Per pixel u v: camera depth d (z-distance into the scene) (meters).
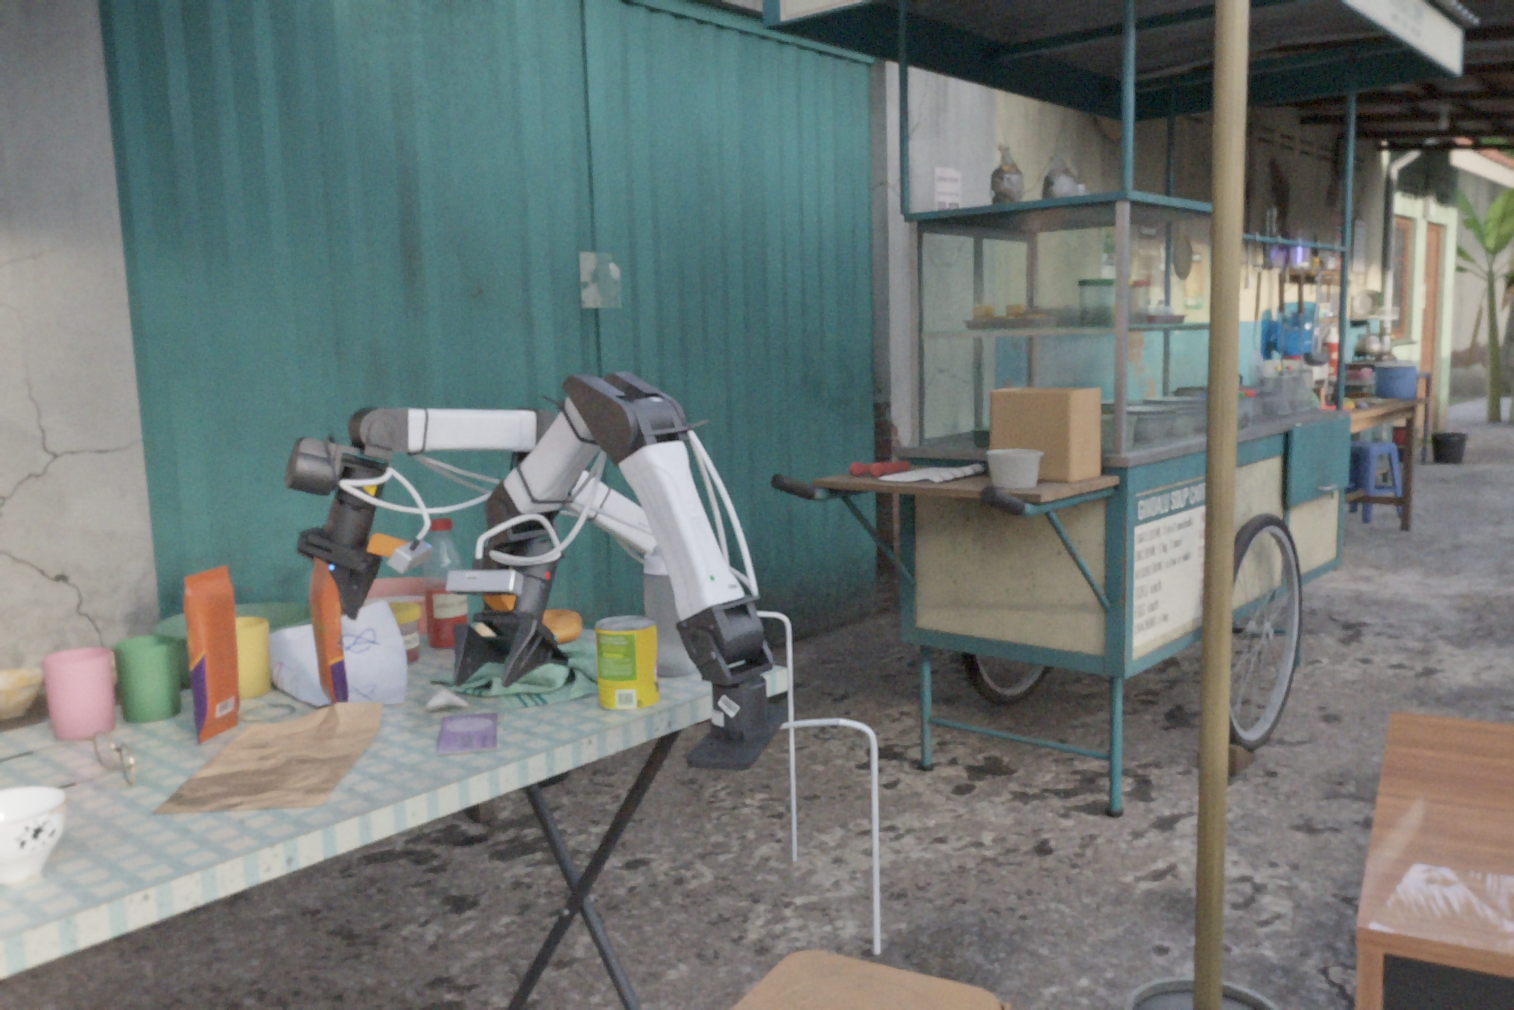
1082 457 2.727
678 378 4.207
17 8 2.555
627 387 1.455
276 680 1.643
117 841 1.147
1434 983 0.847
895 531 5.152
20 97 2.571
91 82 2.673
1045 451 2.729
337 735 1.435
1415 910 0.884
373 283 3.314
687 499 1.387
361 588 1.645
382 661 1.673
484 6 3.522
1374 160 10.081
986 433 3.096
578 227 3.829
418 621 2.913
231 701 1.457
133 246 2.824
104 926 1.018
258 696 1.618
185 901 1.069
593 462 3.958
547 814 1.869
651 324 4.095
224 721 1.463
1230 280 1.582
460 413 1.684
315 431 3.210
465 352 3.537
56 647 2.701
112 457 2.761
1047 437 2.721
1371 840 1.006
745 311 4.449
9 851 1.038
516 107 3.621
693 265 4.230
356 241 3.256
